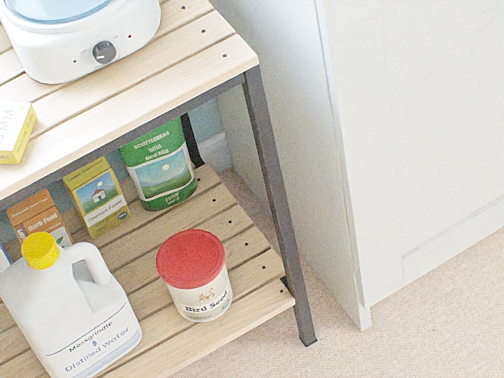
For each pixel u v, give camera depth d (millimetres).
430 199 1527
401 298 1722
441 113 1406
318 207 1565
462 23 1306
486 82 1412
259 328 1729
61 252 1424
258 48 1442
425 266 1627
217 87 1224
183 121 1733
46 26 1185
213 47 1239
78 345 1484
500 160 1556
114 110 1201
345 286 1647
